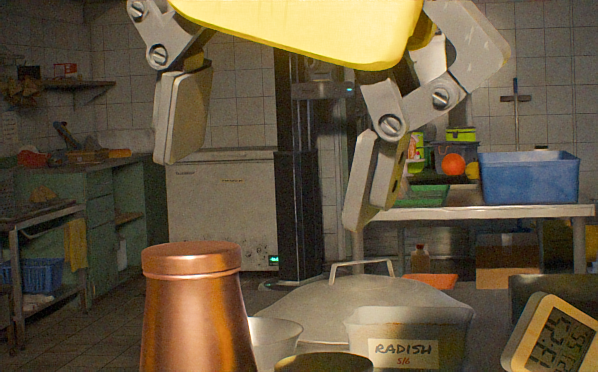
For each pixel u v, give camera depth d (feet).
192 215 21.574
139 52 23.594
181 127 1.322
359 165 1.194
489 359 4.265
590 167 21.891
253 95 23.180
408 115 1.174
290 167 15.649
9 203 16.607
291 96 15.562
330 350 4.565
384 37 1.111
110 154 21.138
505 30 21.933
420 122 1.170
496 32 1.134
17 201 17.986
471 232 22.581
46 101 21.197
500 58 1.109
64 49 22.198
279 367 2.616
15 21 19.724
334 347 4.617
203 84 1.342
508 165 9.995
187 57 1.290
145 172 21.986
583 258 9.939
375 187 1.224
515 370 3.361
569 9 21.624
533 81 21.935
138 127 23.116
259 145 23.278
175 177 21.557
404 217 10.148
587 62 21.661
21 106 17.613
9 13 19.415
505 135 22.181
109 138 22.370
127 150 21.325
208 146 23.514
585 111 21.783
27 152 19.409
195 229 21.595
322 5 1.123
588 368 3.470
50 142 21.371
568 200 9.959
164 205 23.291
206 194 21.465
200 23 1.220
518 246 14.735
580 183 21.970
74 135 22.707
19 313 15.582
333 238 23.178
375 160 1.207
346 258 23.466
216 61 23.261
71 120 22.547
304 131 15.862
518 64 21.959
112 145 22.372
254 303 5.705
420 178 12.279
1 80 19.096
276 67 15.658
